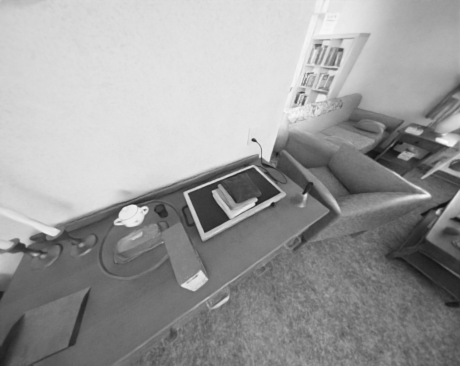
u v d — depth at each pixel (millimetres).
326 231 875
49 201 491
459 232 897
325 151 1519
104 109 408
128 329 370
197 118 566
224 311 975
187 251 340
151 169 611
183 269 312
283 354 836
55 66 319
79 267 477
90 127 418
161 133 533
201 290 428
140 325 375
